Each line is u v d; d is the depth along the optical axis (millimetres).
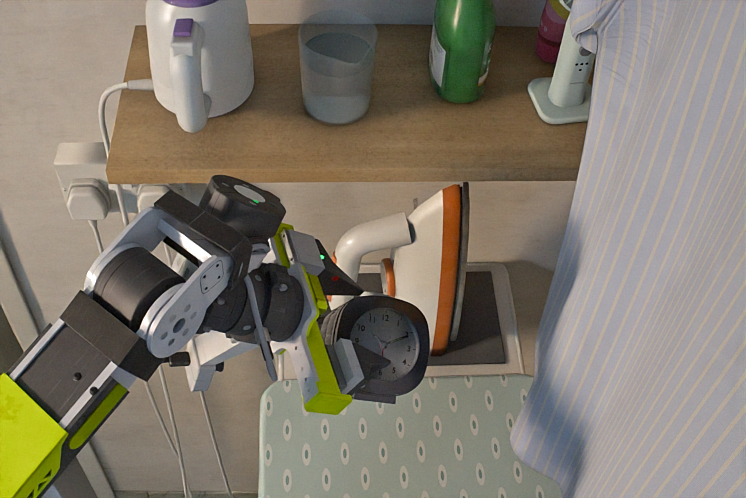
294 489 955
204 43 738
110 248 622
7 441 567
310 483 961
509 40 899
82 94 950
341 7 887
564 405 726
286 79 842
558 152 800
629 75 602
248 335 709
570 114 823
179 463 1554
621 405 611
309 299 725
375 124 809
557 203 1138
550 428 762
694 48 453
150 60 782
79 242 1141
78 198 990
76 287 1215
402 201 1117
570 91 816
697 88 459
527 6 898
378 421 1015
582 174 702
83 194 987
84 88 944
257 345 753
